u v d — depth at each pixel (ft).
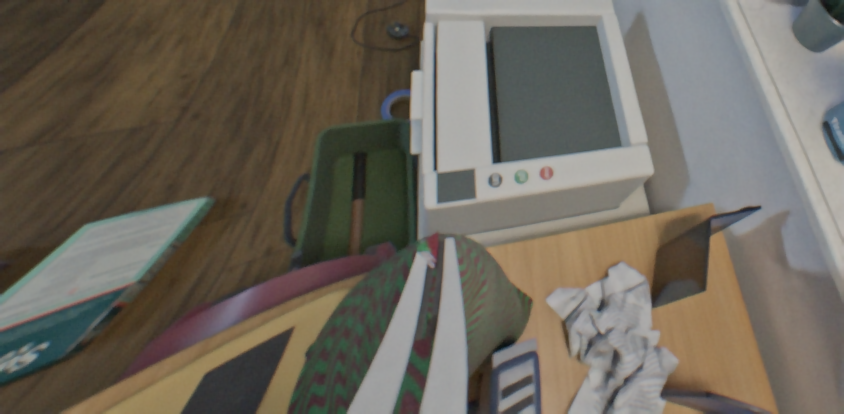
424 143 2.147
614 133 2.583
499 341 1.380
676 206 2.761
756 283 2.079
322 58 4.315
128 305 3.282
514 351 1.311
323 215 3.482
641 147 2.456
